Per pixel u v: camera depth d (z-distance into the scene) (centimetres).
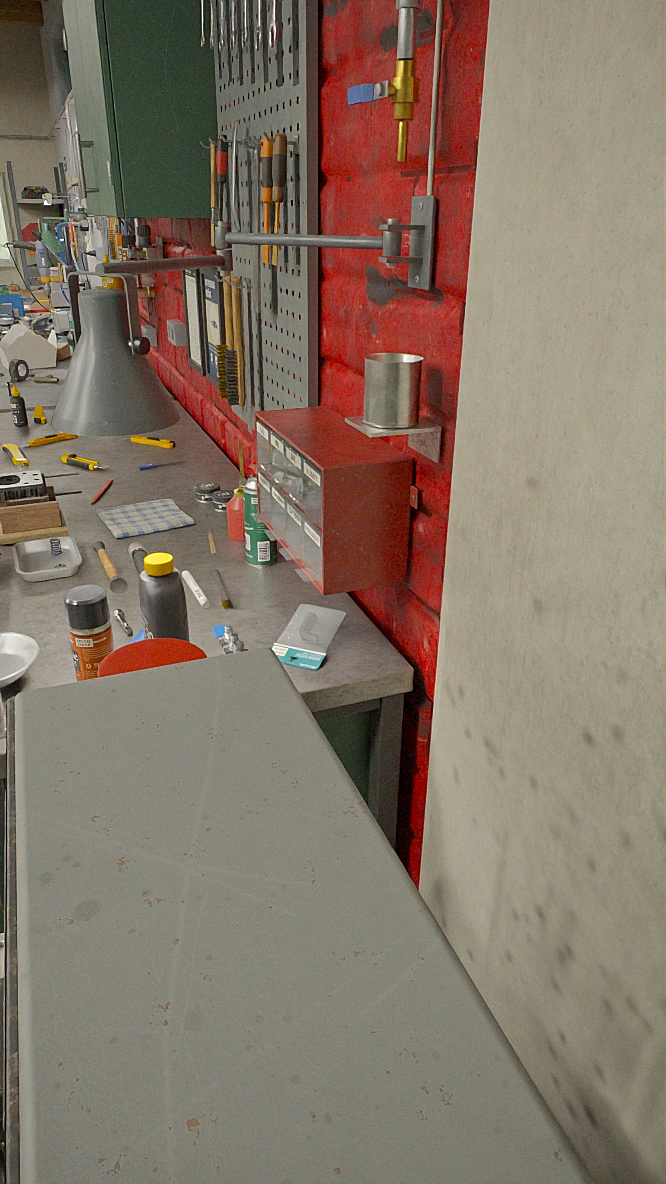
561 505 80.6
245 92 152.2
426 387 106.2
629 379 68.6
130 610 135.3
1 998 65.3
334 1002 16.7
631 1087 84.5
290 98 129.9
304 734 25.3
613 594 75.0
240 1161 13.9
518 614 91.5
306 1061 15.5
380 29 102.8
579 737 83.7
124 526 169.4
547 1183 13.6
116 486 196.1
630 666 74.2
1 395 291.6
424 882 132.2
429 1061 15.6
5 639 119.4
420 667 121.9
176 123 176.9
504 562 92.7
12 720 26.2
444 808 119.8
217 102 172.1
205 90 176.3
